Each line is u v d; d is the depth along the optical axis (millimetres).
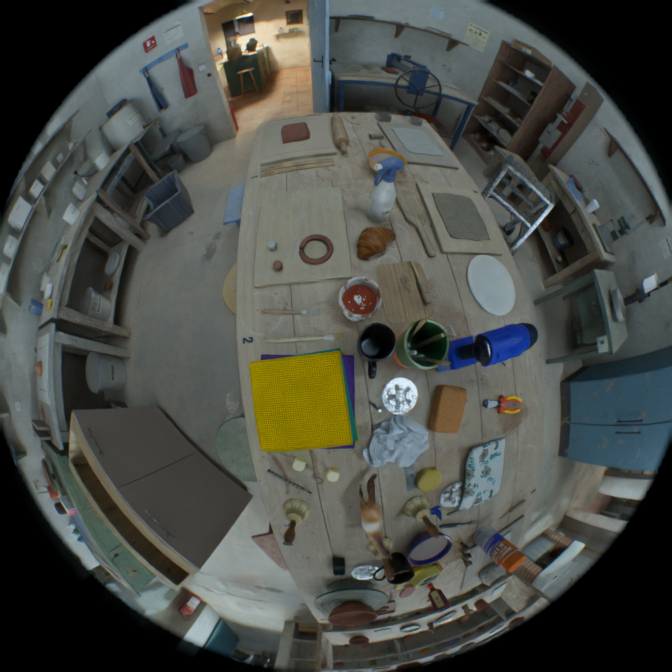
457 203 666
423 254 634
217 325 1336
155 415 994
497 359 315
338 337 561
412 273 612
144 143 1305
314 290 598
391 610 283
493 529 378
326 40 480
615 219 590
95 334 1083
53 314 468
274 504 455
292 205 647
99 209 800
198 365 1270
